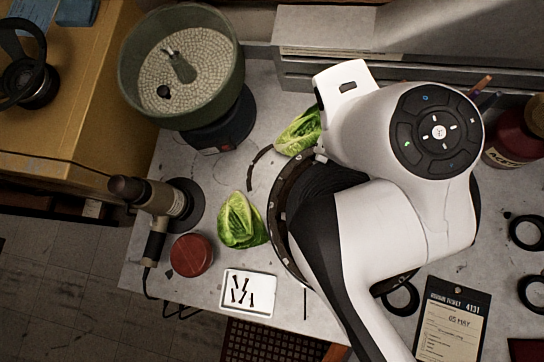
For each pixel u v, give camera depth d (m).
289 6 0.616
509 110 0.596
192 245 0.654
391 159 0.219
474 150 0.213
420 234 0.255
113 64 0.676
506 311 0.598
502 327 0.593
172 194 0.664
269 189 0.742
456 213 0.246
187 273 0.641
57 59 0.669
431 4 0.493
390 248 0.255
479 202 0.270
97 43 0.659
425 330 0.613
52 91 0.628
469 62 0.545
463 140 0.211
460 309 0.611
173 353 1.563
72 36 0.677
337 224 0.261
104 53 0.650
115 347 1.624
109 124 0.691
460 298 0.615
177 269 0.647
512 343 0.574
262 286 0.691
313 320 0.657
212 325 1.560
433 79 0.612
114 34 0.666
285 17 0.612
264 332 1.508
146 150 0.843
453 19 0.464
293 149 0.697
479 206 0.268
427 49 0.528
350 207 0.270
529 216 0.620
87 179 0.655
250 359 1.488
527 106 0.532
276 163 0.754
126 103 0.736
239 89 0.587
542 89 0.579
